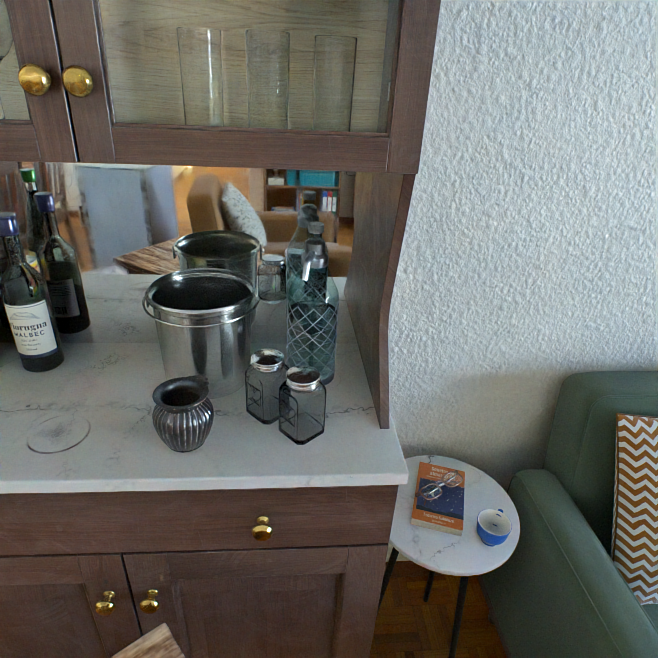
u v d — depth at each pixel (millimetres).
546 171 955
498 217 993
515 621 1134
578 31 839
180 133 608
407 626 1396
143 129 602
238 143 619
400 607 1445
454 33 826
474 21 819
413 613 1431
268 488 740
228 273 937
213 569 821
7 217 800
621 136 933
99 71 567
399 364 1149
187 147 617
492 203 977
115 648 912
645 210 1011
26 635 873
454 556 978
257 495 744
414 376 1169
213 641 927
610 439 1083
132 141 608
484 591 1356
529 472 1160
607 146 940
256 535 741
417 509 1056
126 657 613
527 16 822
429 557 973
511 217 995
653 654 792
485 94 877
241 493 739
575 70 869
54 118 587
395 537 1011
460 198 967
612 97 897
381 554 838
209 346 819
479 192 964
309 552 819
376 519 793
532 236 1019
